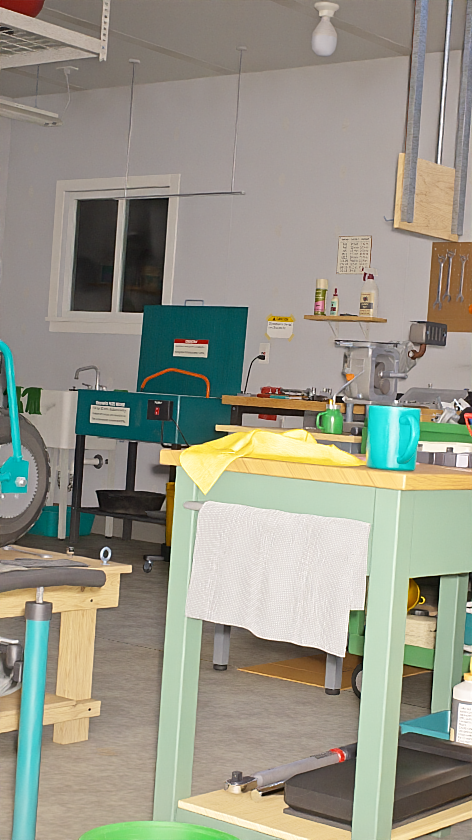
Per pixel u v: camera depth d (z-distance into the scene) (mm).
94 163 9253
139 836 2153
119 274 9162
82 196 9367
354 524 2179
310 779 2392
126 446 9004
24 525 3762
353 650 4461
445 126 7662
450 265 7531
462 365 7553
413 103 4572
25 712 2262
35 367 9529
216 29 7544
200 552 2342
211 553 2330
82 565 3660
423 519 2250
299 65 8226
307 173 8210
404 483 2153
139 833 2153
